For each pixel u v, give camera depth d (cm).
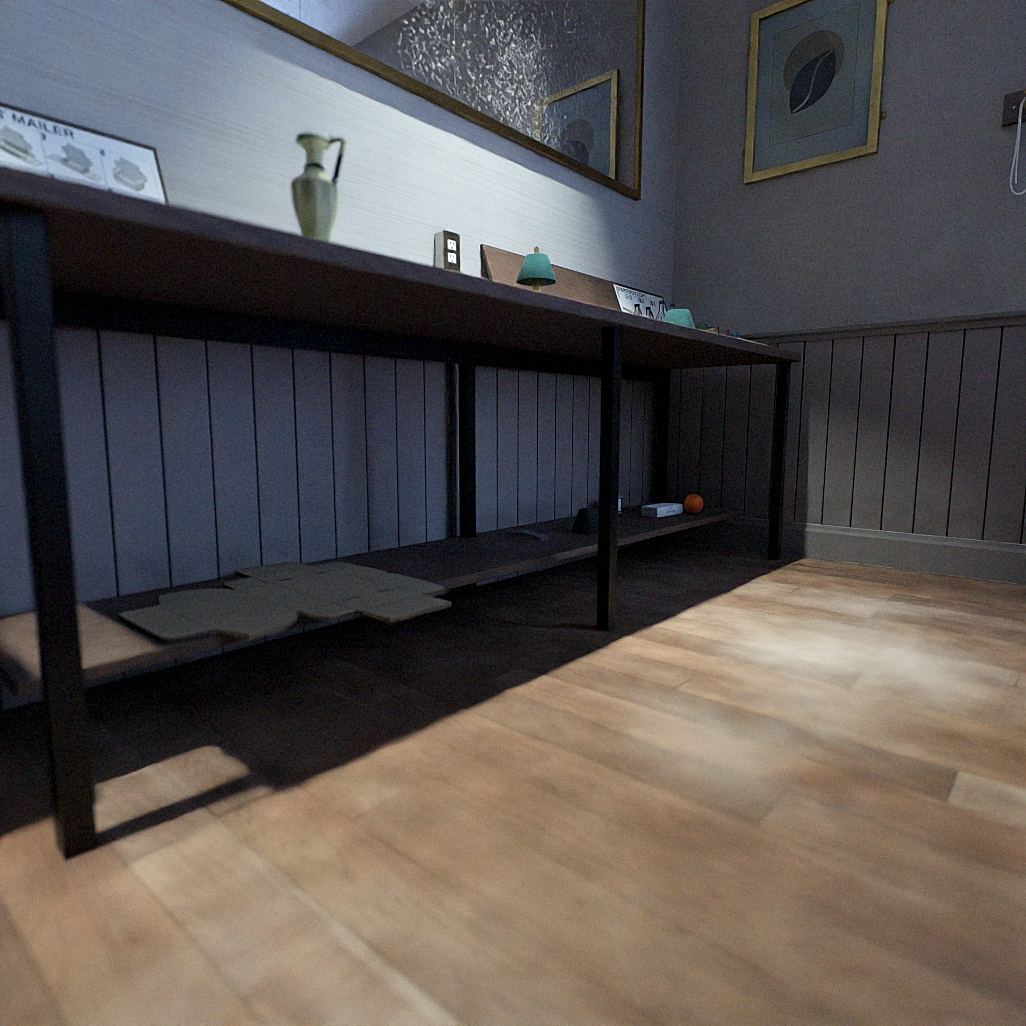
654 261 304.3
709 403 311.8
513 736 122.6
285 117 166.0
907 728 126.0
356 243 184.6
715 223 301.7
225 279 117.8
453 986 68.1
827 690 144.0
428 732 124.1
